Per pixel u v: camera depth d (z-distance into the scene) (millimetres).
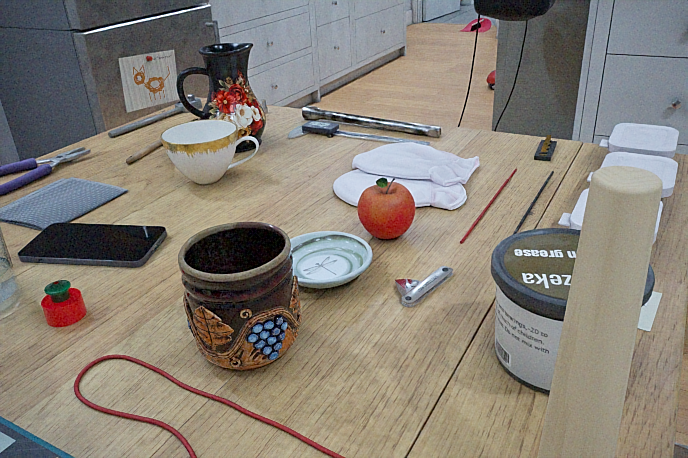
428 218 677
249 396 440
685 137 1635
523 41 2729
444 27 5950
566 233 462
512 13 2176
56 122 2437
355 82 4209
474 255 600
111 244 643
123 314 541
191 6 2648
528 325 405
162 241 655
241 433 408
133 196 777
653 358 452
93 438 412
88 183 811
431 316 514
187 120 1064
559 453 257
